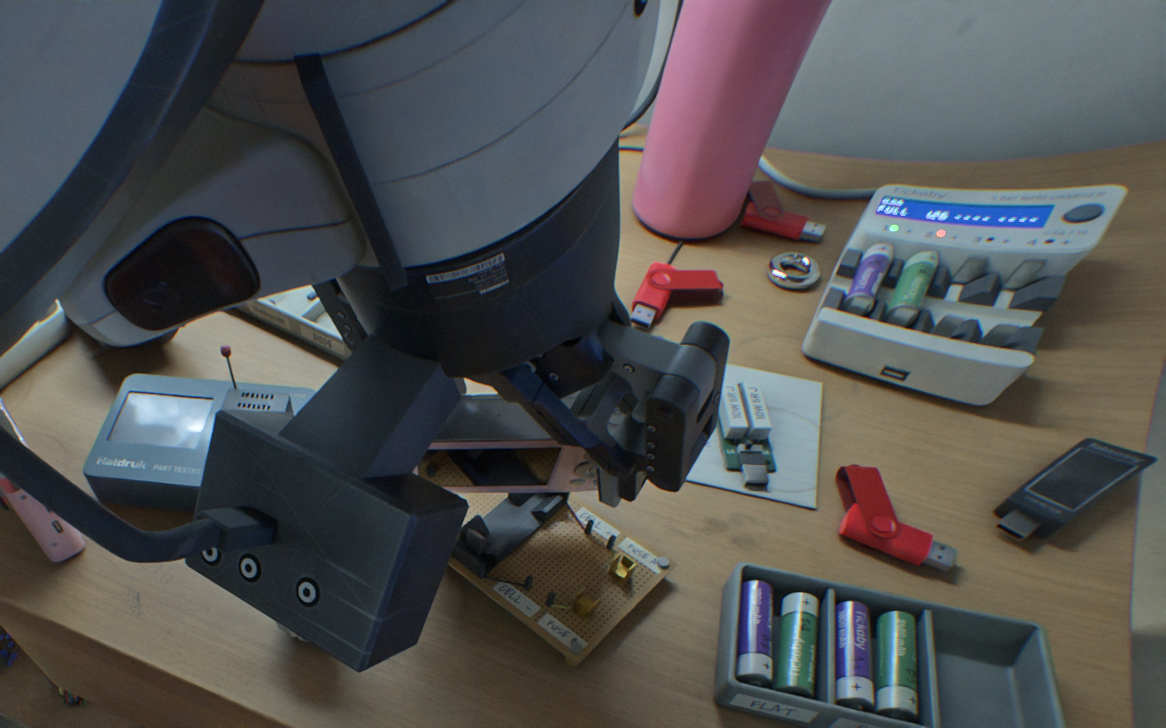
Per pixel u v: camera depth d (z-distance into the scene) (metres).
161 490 0.373
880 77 0.519
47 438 0.417
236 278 0.150
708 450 0.397
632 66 0.131
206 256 0.145
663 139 0.453
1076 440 0.394
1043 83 0.507
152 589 0.364
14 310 0.078
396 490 0.183
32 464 0.148
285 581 0.197
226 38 0.076
